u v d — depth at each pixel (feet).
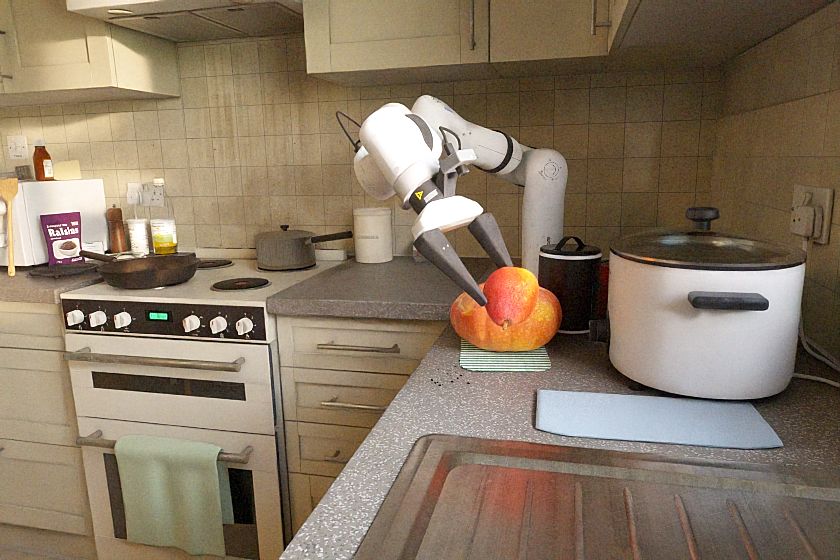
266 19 5.420
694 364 2.339
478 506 1.748
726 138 4.945
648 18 3.301
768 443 2.050
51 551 6.119
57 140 7.067
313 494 4.921
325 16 4.956
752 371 2.301
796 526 1.620
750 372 2.301
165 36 6.039
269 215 6.577
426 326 4.376
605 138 5.562
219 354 4.724
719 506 1.734
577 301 3.329
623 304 2.571
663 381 2.422
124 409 5.075
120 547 5.408
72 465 5.521
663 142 5.447
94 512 5.401
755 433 2.113
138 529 4.988
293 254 5.720
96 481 5.319
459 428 2.246
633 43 4.038
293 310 4.473
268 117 6.349
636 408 2.354
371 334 4.527
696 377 2.345
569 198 5.751
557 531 1.637
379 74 5.212
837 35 2.923
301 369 4.710
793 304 2.317
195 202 6.774
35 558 6.104
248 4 4.969
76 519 5.647
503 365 2.895
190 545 4.844
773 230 3.759
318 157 6.300
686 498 1.778
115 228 6.775
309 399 4.777
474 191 5.964
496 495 1.818
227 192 6.648
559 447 2.054
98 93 6.079
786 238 3.533
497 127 5.784
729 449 2.038
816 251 3.103
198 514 4.806
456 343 3.276
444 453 2.043
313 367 4.680
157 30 5.756
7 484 5.818
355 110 6.099
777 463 1.940
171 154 6.727
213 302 4.664
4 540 6.260
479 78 5.635
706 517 1.683
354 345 4.581
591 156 5.624
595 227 5.745
